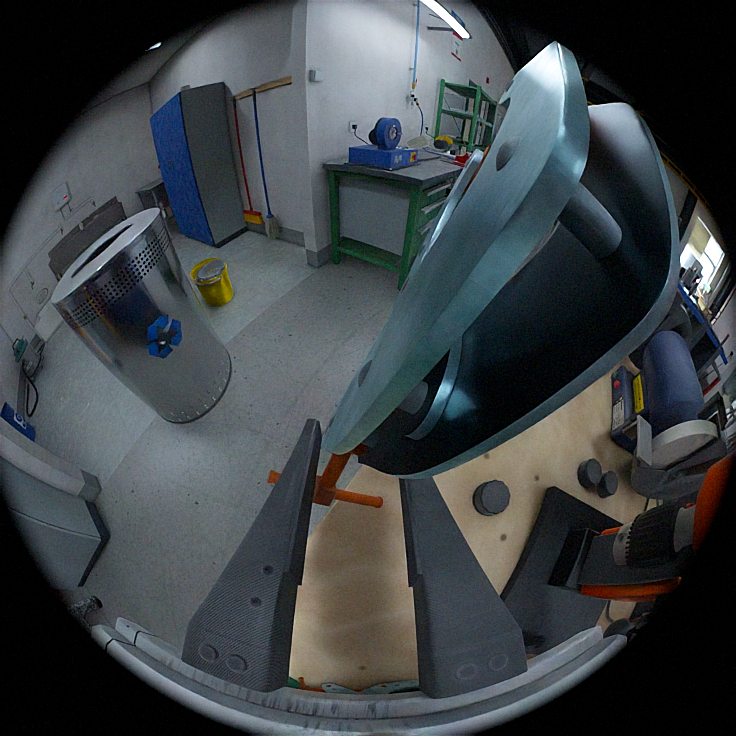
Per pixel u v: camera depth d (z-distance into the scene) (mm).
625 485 277
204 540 869
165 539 824
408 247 1509
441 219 88
